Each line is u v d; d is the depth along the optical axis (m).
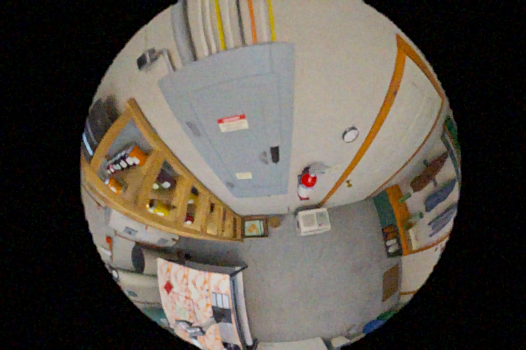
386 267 0.974
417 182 0.810
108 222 0.375
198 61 0.186
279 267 1.348
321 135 0.551
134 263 0.599
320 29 0.184
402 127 0.471
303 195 0.852
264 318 0.864
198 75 0.216
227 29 0.181
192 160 0.630
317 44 0.230
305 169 0.782
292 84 0.266
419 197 0.879
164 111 0.356
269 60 0.213
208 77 0.227
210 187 0.915
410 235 0.777
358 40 0.181
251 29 0.193
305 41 0.226
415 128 0.449
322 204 1.489
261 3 0.111
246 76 0.242
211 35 0.173
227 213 1.406
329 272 1.209
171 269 0.754
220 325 0.420
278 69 0.233
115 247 0.425
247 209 1.443
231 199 1.143
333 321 0.659
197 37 0.177
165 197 0.615
